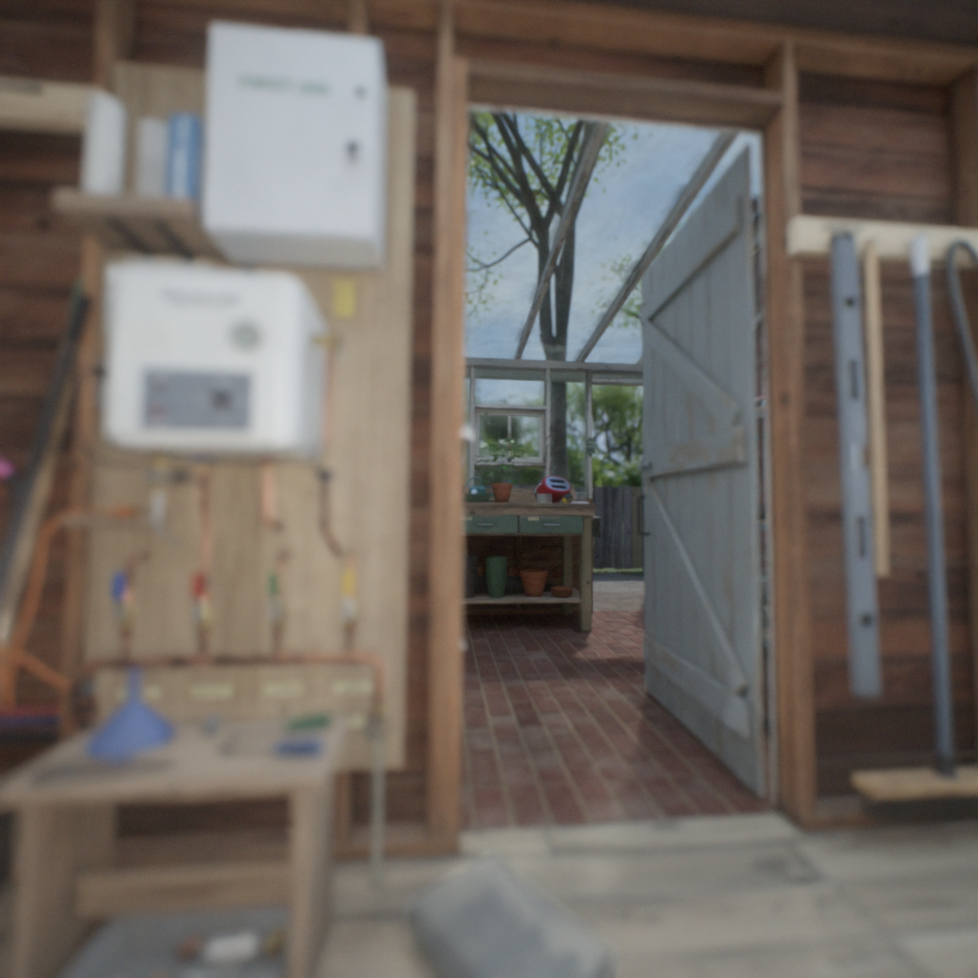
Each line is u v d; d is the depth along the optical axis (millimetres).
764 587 3173
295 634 1181
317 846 900
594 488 7076
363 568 1206
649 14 1381
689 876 1147
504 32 1405
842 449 1306
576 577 4220
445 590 1244
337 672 1187
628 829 1315
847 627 1446
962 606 1488
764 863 1191
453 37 1412
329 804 996
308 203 1088
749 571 1507
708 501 1760
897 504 1481
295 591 1187
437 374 1269
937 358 1523
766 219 1488
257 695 1166
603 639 3284
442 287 1280
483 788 1507
